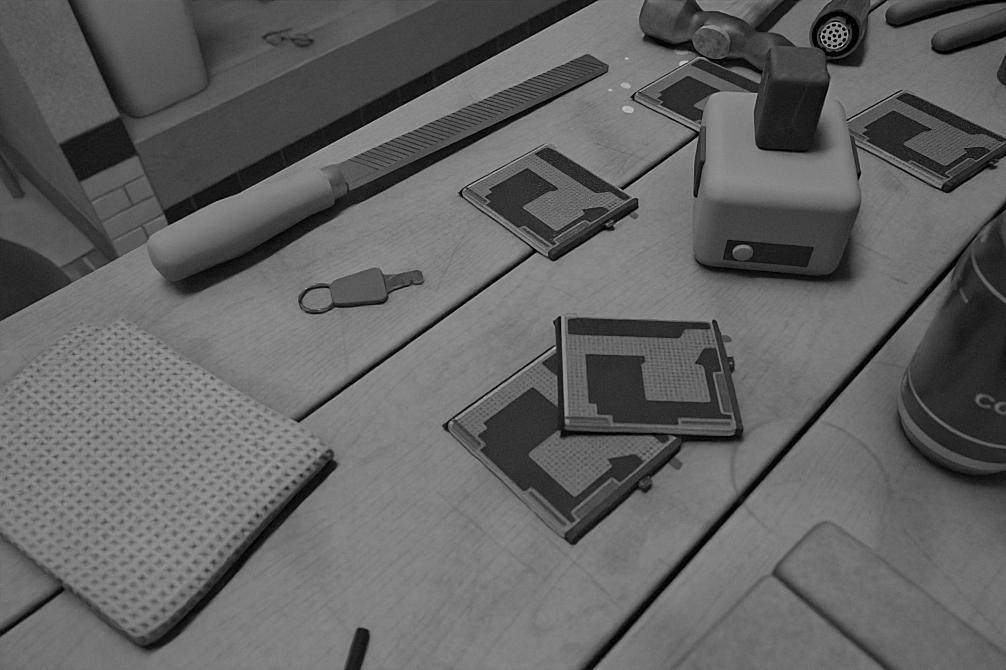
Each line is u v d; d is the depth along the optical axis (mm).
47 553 280
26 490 299
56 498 297
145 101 1561
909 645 210
